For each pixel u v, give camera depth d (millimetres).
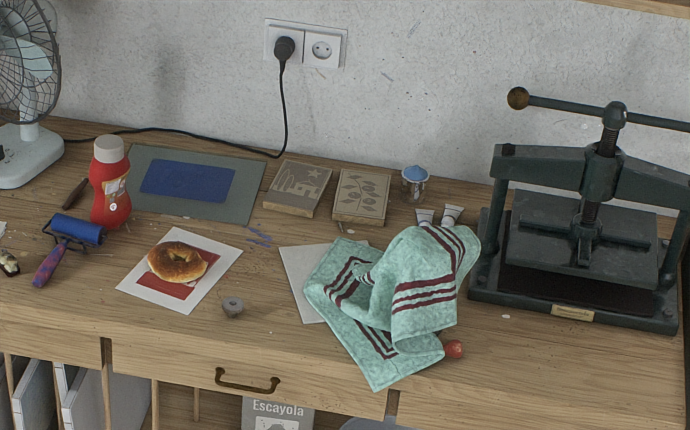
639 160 2191
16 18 2348
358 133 2559
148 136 2629
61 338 2315
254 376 2277
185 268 2290
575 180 2202
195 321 2230
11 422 2713
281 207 2457
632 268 2238
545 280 2298
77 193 2453
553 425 2208
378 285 2177
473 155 2537
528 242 2275
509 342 2229
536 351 2216
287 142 2609
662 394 2155
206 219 2437
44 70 2281
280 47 2410
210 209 2459
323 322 2243
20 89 2321
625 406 2130
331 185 2535
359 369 2175
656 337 2259
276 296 2287
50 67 2305
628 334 2261
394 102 2492
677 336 2264
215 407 3062
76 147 2590
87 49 2553
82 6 2487
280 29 2420
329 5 2377
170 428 3006
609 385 2164
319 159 2597
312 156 2603
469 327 2255
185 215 2442
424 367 2165
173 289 2285
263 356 2201
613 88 2369
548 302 2267
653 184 2173
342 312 2249
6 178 2459
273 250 2380
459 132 2508
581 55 2337
